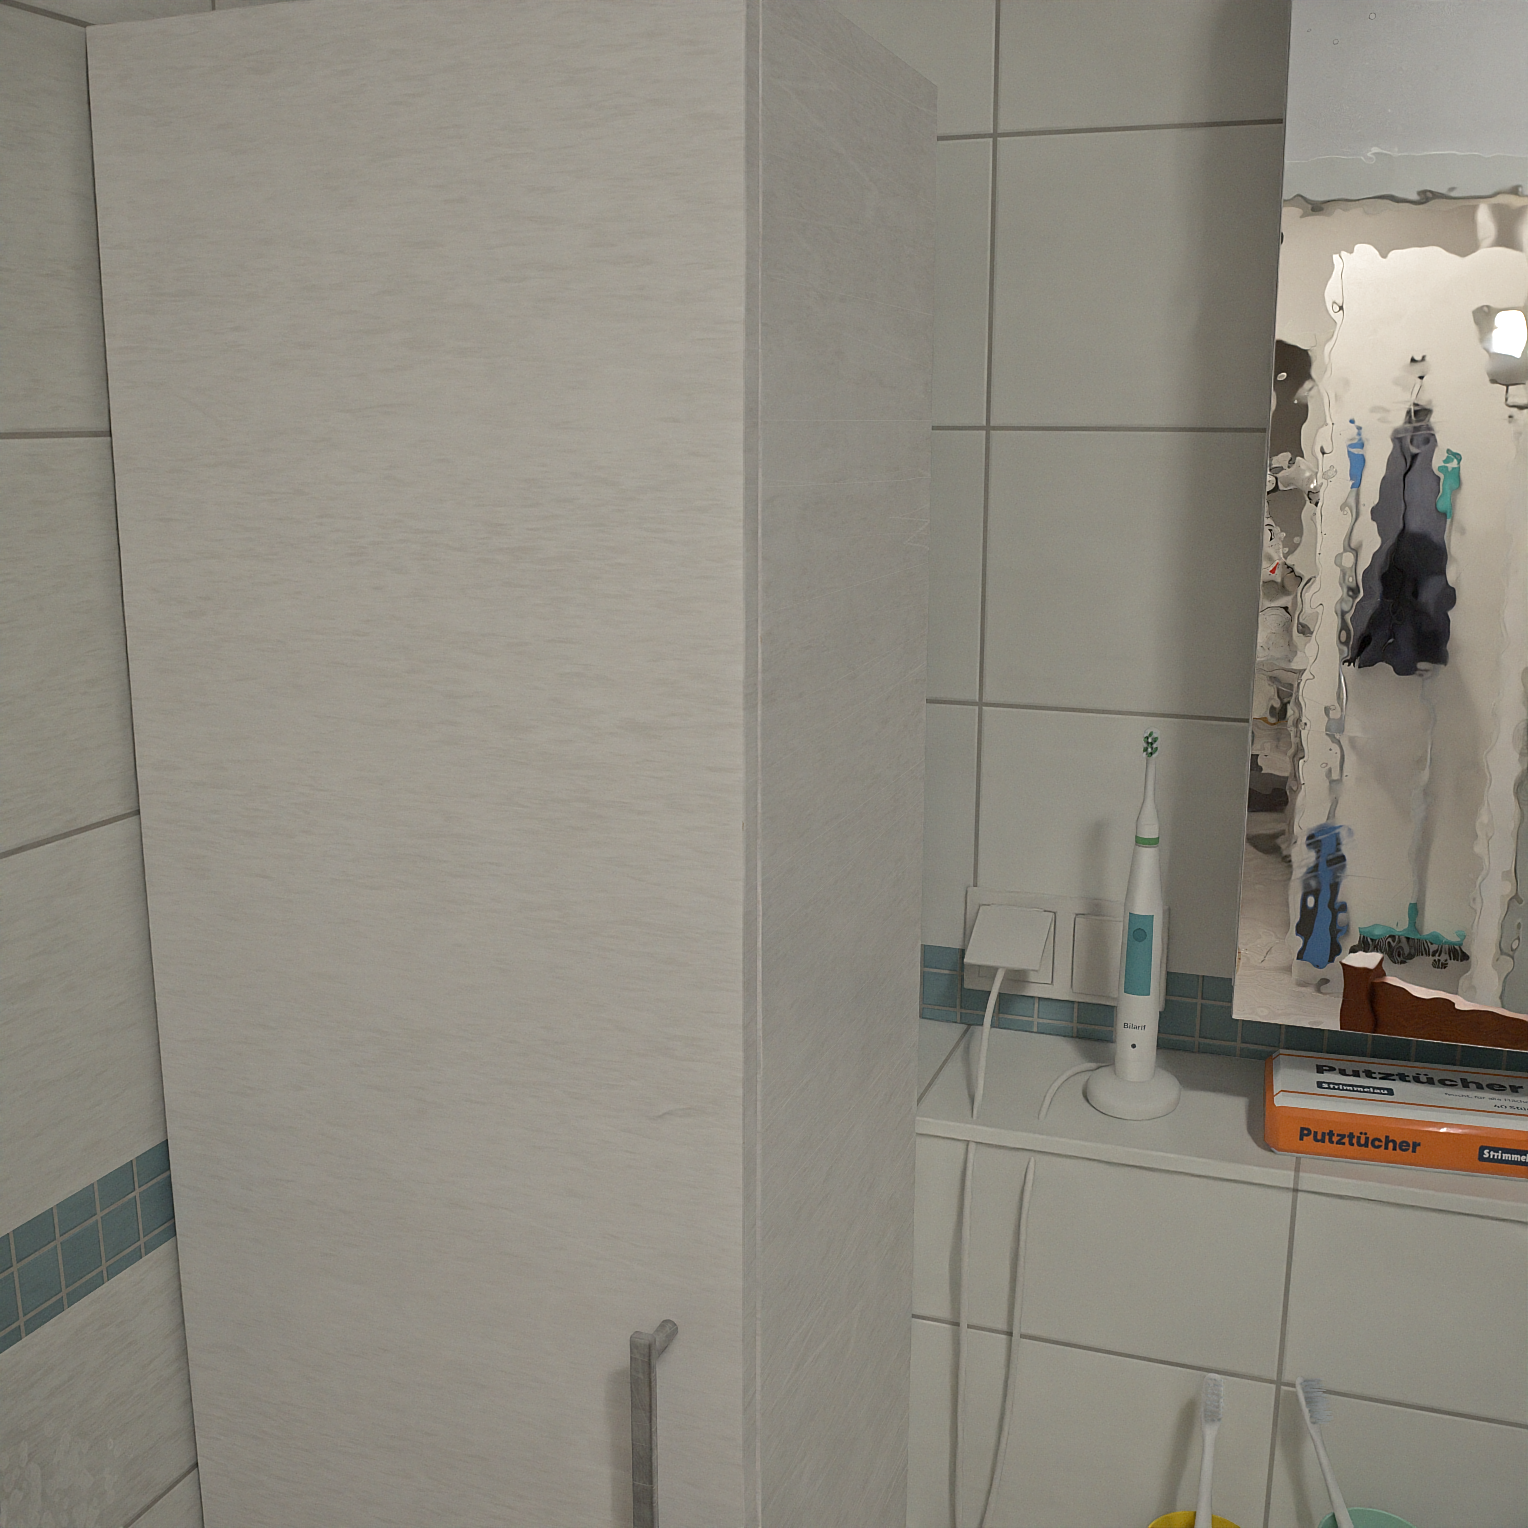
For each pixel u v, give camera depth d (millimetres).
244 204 768
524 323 730
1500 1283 978
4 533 771
